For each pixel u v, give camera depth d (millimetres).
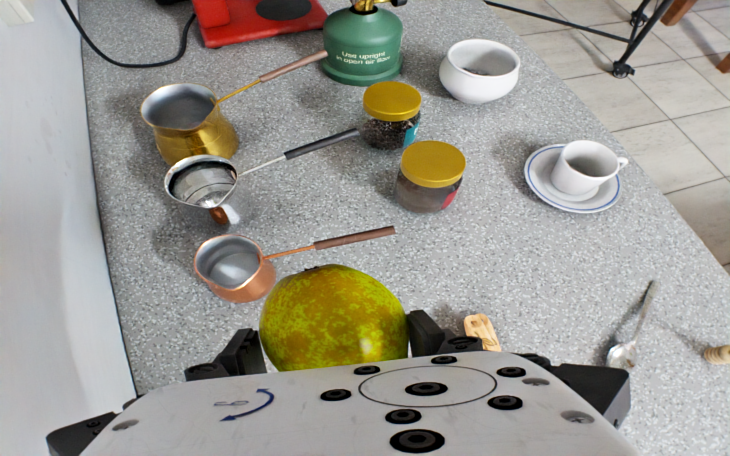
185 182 487
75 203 463
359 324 167
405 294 470
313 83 618
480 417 79
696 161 1646
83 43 669
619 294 469
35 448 250
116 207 520
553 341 444
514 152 561
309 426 81
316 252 493
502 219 514
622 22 2069
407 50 654
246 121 584
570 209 504
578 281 476
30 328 298
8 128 368
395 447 70
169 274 479
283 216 515
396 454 68
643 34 1624
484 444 69
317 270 186
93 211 507
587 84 1841
